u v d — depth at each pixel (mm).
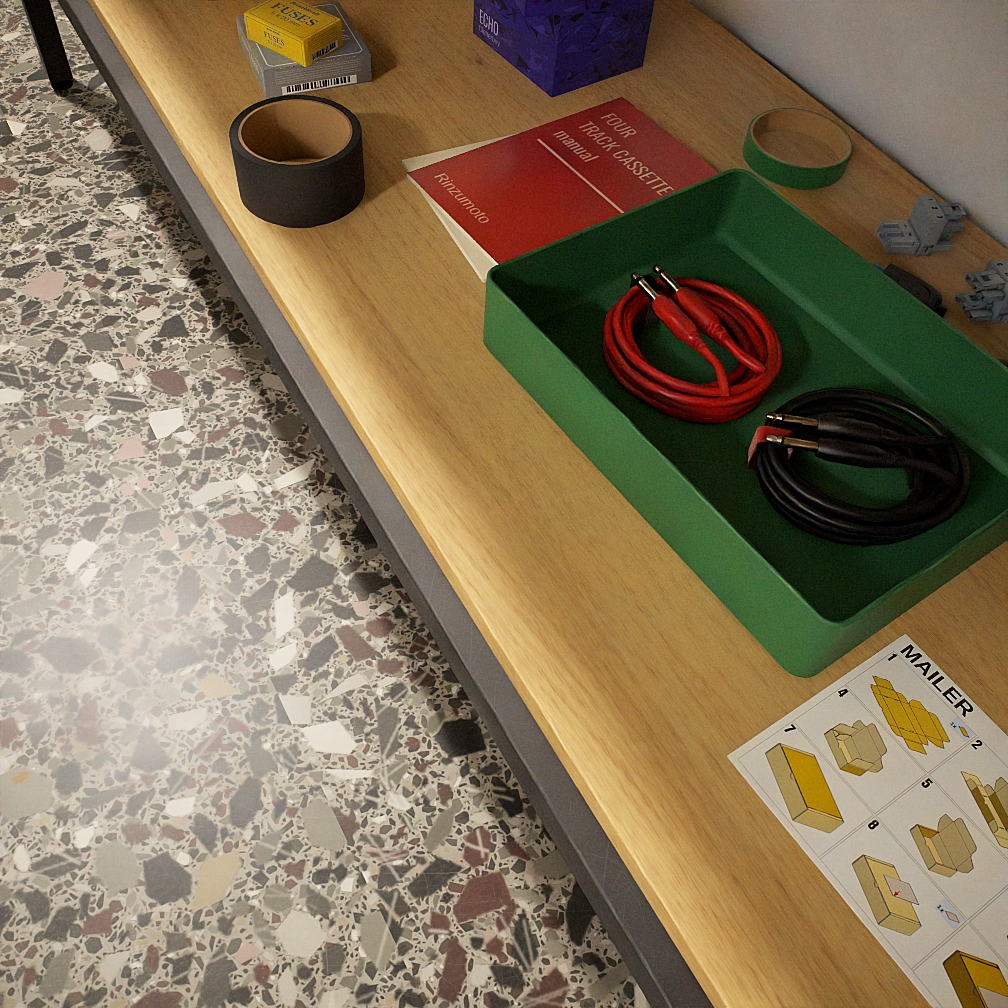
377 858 743
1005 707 513
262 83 802
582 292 676
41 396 995
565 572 547
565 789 492
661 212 666
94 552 889
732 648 525
